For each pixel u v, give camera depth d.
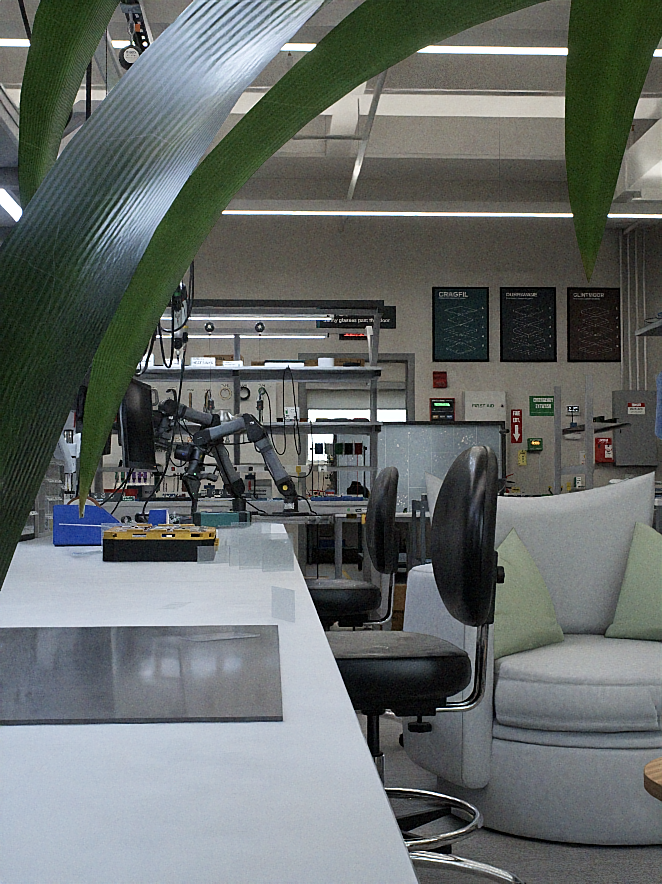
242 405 10.953
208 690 0.846
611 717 3.361
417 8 0.440
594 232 0.693
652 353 11.196
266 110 0.469
